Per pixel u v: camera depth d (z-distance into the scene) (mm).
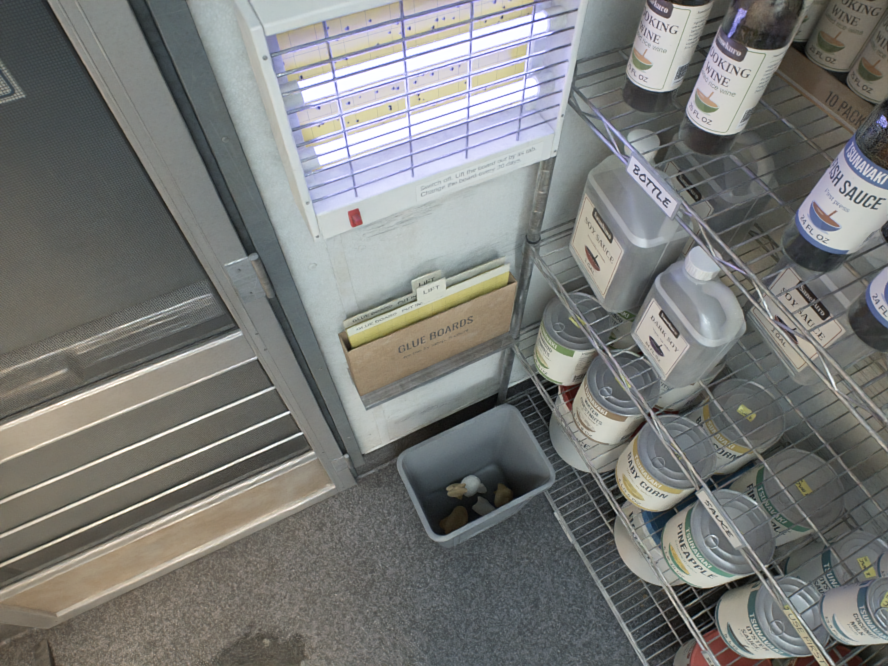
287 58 616
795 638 958
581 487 1867
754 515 1066
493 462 1888
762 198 960
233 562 1740
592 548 1768
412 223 1010
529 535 1788
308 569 1732
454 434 1579
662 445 1136
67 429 959
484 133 803
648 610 1678
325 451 1529
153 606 1673
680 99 1083
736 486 1221
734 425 944
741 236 1040
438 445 1585
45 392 929
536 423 1981
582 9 657
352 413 1506
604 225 950
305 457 1500
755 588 1015
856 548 1034
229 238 796
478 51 724
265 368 1089
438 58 648
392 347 1160
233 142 686
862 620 709
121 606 1671
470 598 1693
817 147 742
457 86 753
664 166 1053
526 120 818
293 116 659
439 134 801
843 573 1012
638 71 722
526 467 1664
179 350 945
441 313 1145
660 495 1142
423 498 1832
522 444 1628
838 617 752
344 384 1361
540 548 1768
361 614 1669
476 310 1200
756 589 1008
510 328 1435
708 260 827
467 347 1321
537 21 645
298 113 676
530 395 2032
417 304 1104
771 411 1175
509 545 1772
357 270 1043
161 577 1715
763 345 1320
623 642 1634
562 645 1630
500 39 666
